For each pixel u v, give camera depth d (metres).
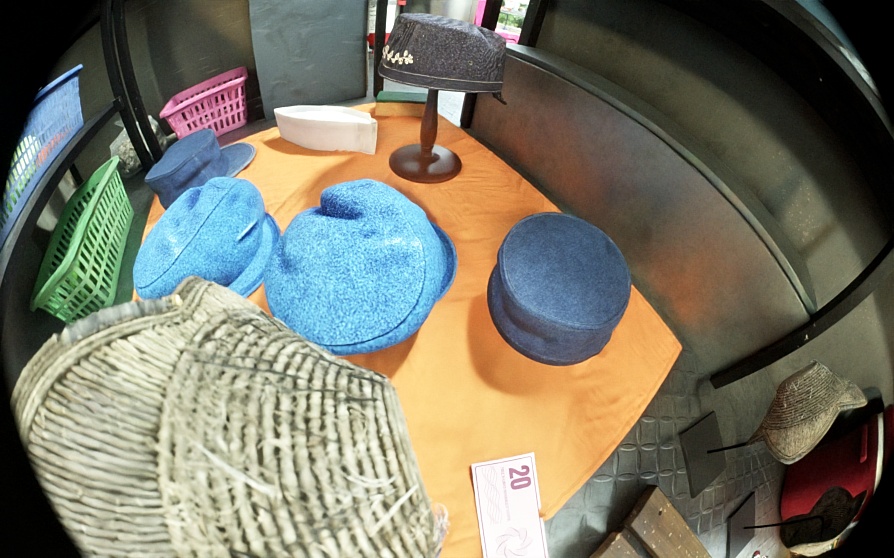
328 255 0.243
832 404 0.070
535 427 0.271
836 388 0.073
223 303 0.063
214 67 0.449
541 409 0.284
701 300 0.330
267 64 0.429
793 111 0.159
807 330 0.162
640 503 0.209
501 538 0.197
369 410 0.064
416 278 0.255
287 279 0.239
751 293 0.249
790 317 0.194
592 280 0.276
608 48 0.421
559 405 0.288
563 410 0.285
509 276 0.274
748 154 0.293
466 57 0.264
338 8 0.409
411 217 0.296
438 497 0.217
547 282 0.267
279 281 0.241
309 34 0.430
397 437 0.061
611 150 0.369
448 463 0.238
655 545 0.169
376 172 0.462
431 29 0.237
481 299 0.350
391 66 0.281
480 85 0.302
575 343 0.270
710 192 0.262
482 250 0.396
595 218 0.457
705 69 0.278
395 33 0.253
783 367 0.323
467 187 0.475
